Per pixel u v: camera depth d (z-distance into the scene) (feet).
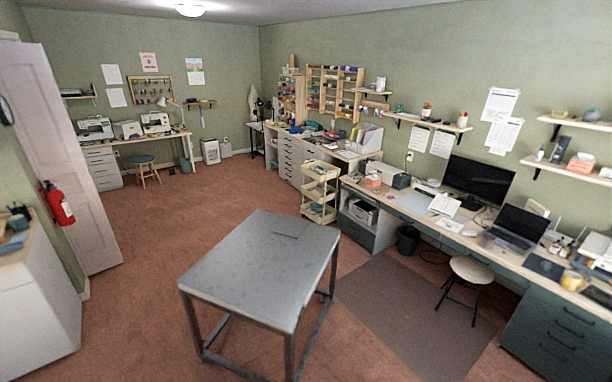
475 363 6.423
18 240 5.438
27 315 5.364
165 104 14.524
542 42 6.488
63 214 6.840
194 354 6.447
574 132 6.432
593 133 6.181
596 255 5.592
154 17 13.554
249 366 6.232
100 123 13.096
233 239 6.297
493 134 7.816
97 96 13.425
